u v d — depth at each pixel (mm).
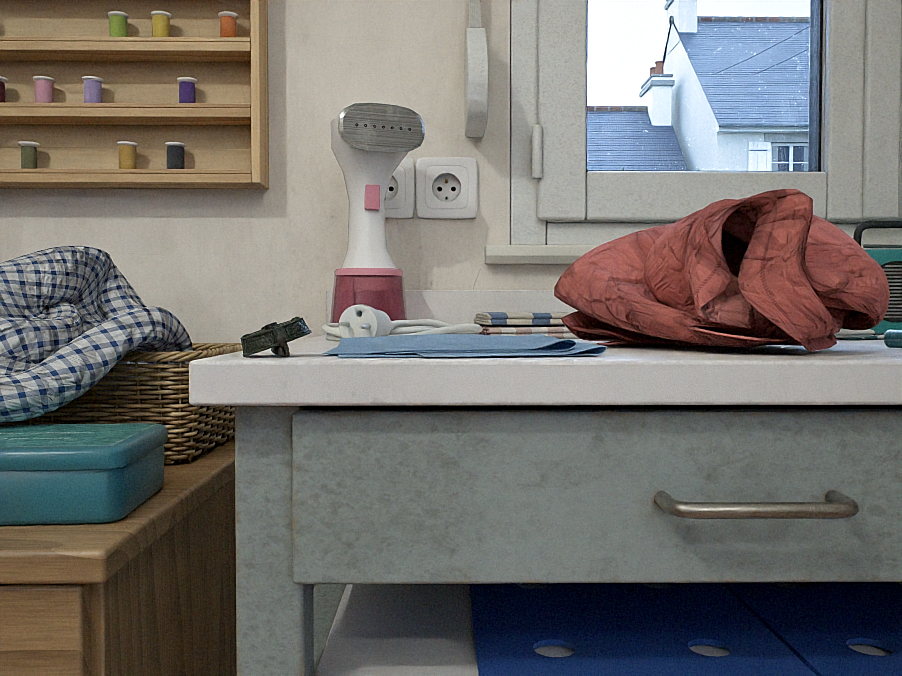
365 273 969
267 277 1109
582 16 1087
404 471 514
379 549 515
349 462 513
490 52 1105
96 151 1094
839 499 501
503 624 639
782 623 641
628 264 681
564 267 1115
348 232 1015
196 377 493
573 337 901
